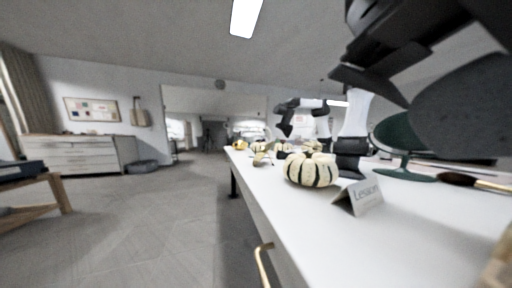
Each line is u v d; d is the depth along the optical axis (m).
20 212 0.837
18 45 1.543
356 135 0.327
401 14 0.104
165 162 2.481
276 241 0.141
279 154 0.544
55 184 0.930
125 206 1.101
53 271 0.575
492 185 0.235
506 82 0.089
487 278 0.077
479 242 0.126
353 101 0.341
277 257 0.175
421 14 0.104
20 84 1.580
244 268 0.594
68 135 1.627
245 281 0.541
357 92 0.336
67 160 1.683
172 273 0.570
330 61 1.829
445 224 0.151
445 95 0.112
